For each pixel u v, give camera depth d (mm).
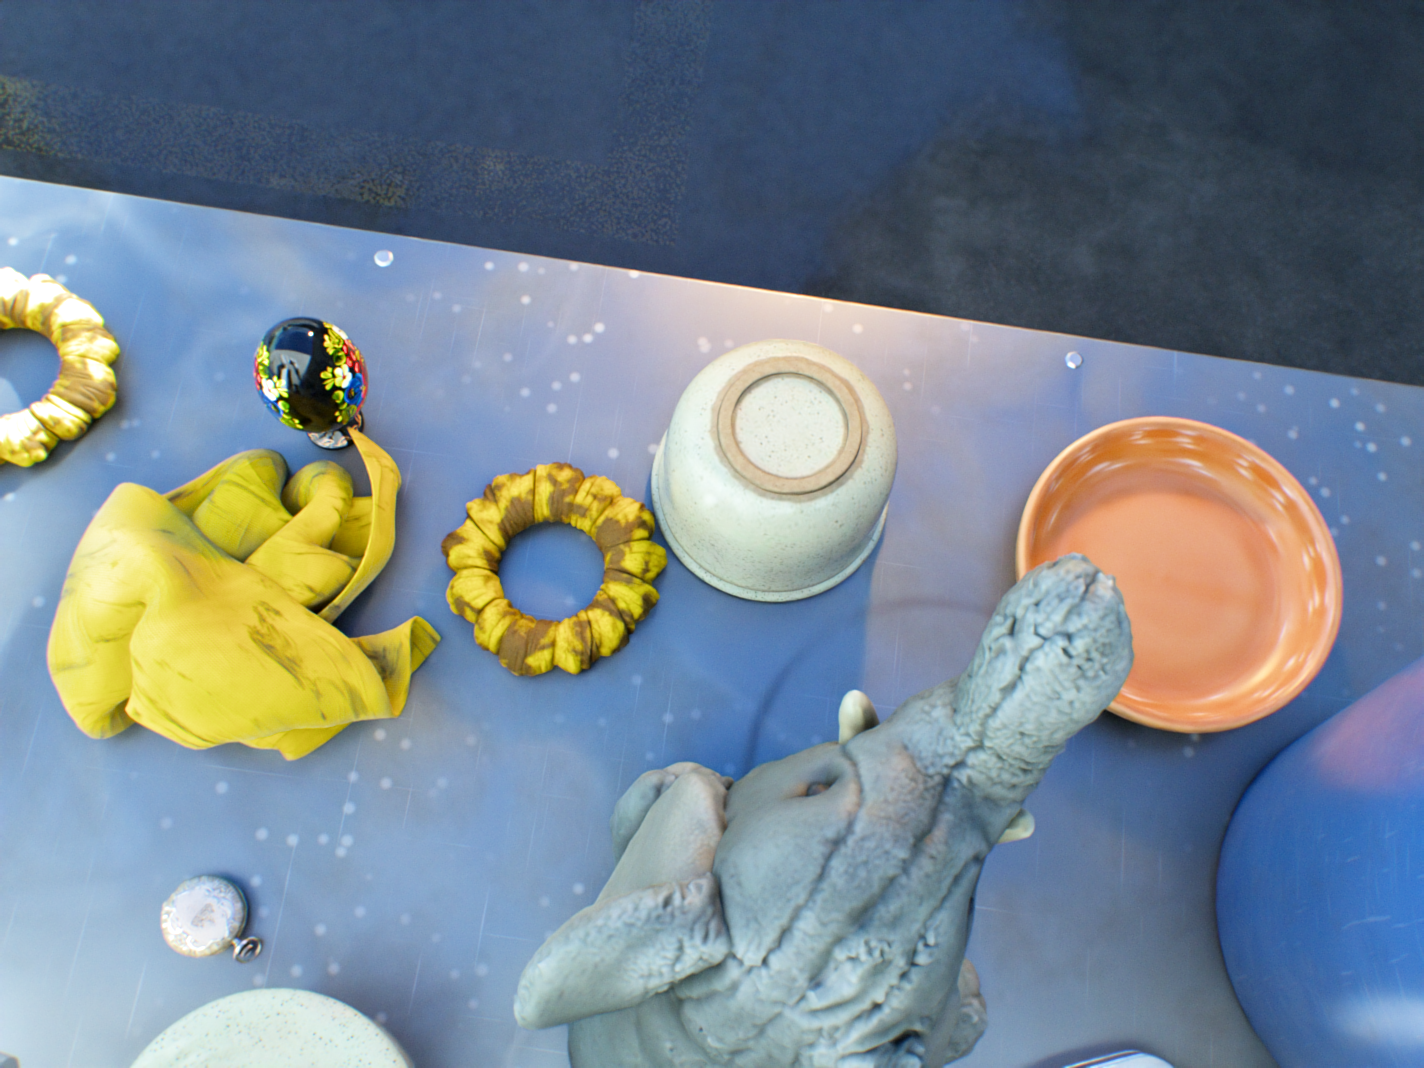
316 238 672
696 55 1648
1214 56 1700
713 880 401
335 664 561
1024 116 1652
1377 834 429
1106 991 583
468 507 615
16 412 633
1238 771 618
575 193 1576
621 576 605
